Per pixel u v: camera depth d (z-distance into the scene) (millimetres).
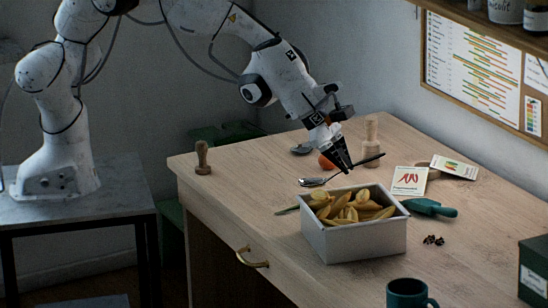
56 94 3428
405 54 3831
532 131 3363
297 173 3567
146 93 4579
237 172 3586
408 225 3266
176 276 4682
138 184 3613
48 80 3384
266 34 3219
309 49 4337
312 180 3171
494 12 3121
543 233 3205
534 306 2883
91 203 3514
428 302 2766
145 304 3969
